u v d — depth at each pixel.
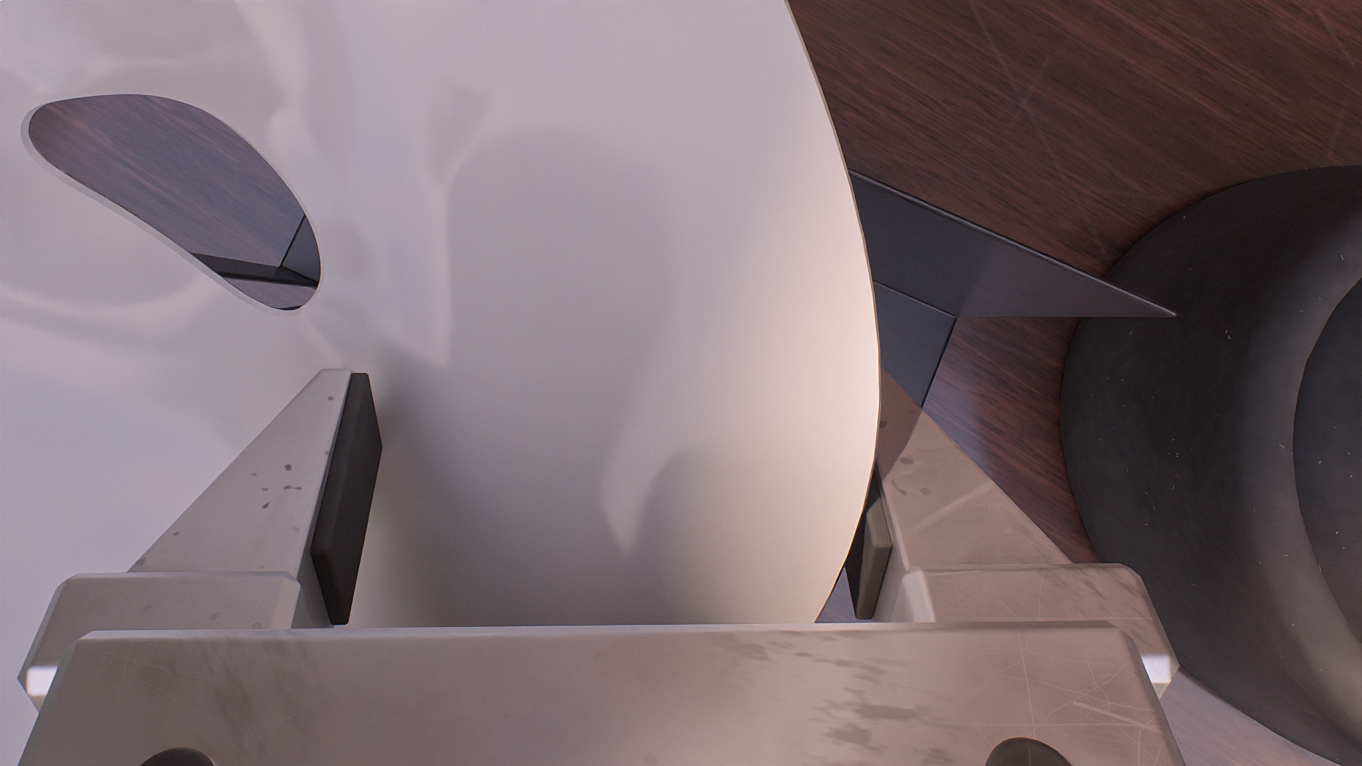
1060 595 0.102
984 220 0.420
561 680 0.076
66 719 0.074
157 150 0.410
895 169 0.421
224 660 0.077
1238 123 0.429
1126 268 0.402
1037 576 0.104
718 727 0.074
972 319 0.416
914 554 0.109
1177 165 0.426
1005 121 0.425
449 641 0.079
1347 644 0.301
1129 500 0.372
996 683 0.076
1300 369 0.309
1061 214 0.422
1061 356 0.416
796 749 0.073
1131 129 0.427
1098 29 0.431
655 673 0.077
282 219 0.409
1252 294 0.327
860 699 0.075
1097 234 0.422
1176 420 0.344
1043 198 0.422
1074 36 0.430
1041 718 0.074
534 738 0.073
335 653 0.078
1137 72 0.430
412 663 0.077
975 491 0.116
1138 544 0.373
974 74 0.427
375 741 0.073
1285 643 0.312
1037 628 0.080
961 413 0.412
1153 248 0.399
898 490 0.116
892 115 0.423
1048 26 0.430
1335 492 0.322
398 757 0.072
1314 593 0.302
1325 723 0.334
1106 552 0.392
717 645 0.078
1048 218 0.422
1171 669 0.098
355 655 0.078
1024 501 0.409
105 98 0.411
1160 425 0.353
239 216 0.408
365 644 0.078
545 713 0.074
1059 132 0.426
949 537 0.111
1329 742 0.360
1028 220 0.421
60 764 0.072
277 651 0.078
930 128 0.424
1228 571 0.326
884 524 0.114
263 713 0.074
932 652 0.078
